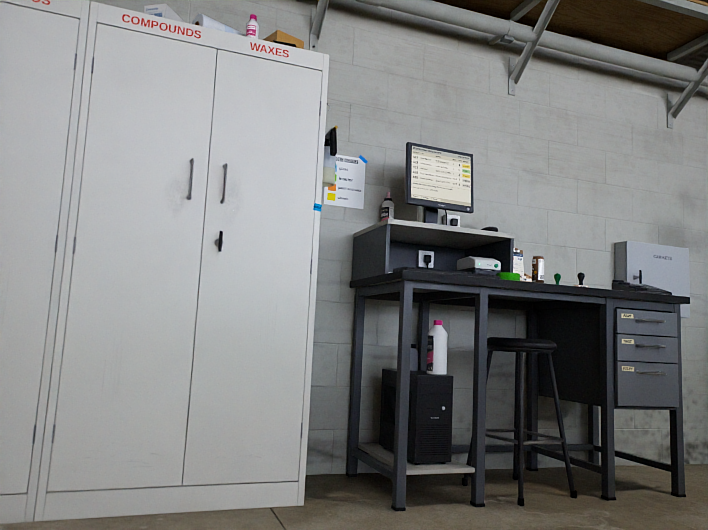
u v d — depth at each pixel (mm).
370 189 2946
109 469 2010
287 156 2332
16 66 2031
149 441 2061
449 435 2397
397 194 2996
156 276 2120
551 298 2549
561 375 2938
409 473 2252
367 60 3008
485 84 3245
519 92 3318
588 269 3369
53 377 1978
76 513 1965
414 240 2873
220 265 2202
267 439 2201
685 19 3350
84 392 2006
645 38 3565
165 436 2080
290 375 2253
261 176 2288
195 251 2175
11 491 1909
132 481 2031
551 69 3412
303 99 2378
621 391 2601
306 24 2912
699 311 3626
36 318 1978
